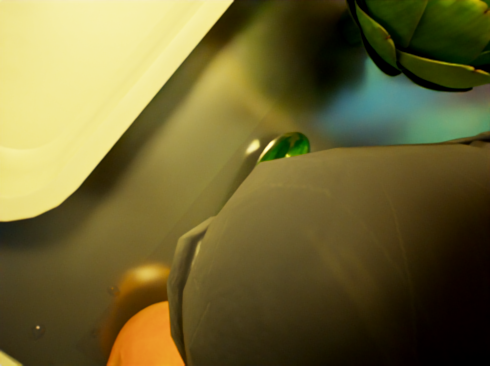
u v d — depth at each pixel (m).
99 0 0.216
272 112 0.251
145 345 0.174
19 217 0.168
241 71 0.245
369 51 0.213
